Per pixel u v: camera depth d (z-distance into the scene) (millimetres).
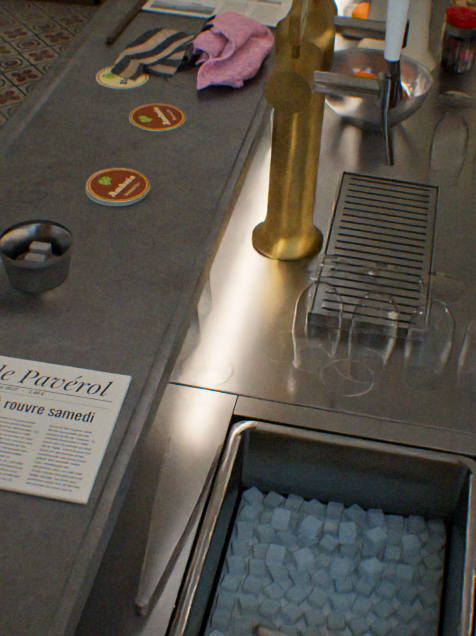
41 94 1767
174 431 1451
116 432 1167
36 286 1344
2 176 1570
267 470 1510
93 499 1090
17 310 1325
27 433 1151
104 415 1179
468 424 1484
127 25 2015
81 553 1029
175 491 1366
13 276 1342
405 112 2063
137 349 1277
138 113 1735
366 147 2082
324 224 1861
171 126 1704
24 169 1588
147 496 1357
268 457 1492
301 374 1553
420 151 2082
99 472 1120
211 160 1628
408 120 2182
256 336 1615
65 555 1030
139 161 1617
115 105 1758
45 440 1144
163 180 1577
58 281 1357
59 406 1186
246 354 1582
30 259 1346
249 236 1821
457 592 1279
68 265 1361
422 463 1439
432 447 1448
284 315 1658
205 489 1364
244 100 1790
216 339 1606
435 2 2725
